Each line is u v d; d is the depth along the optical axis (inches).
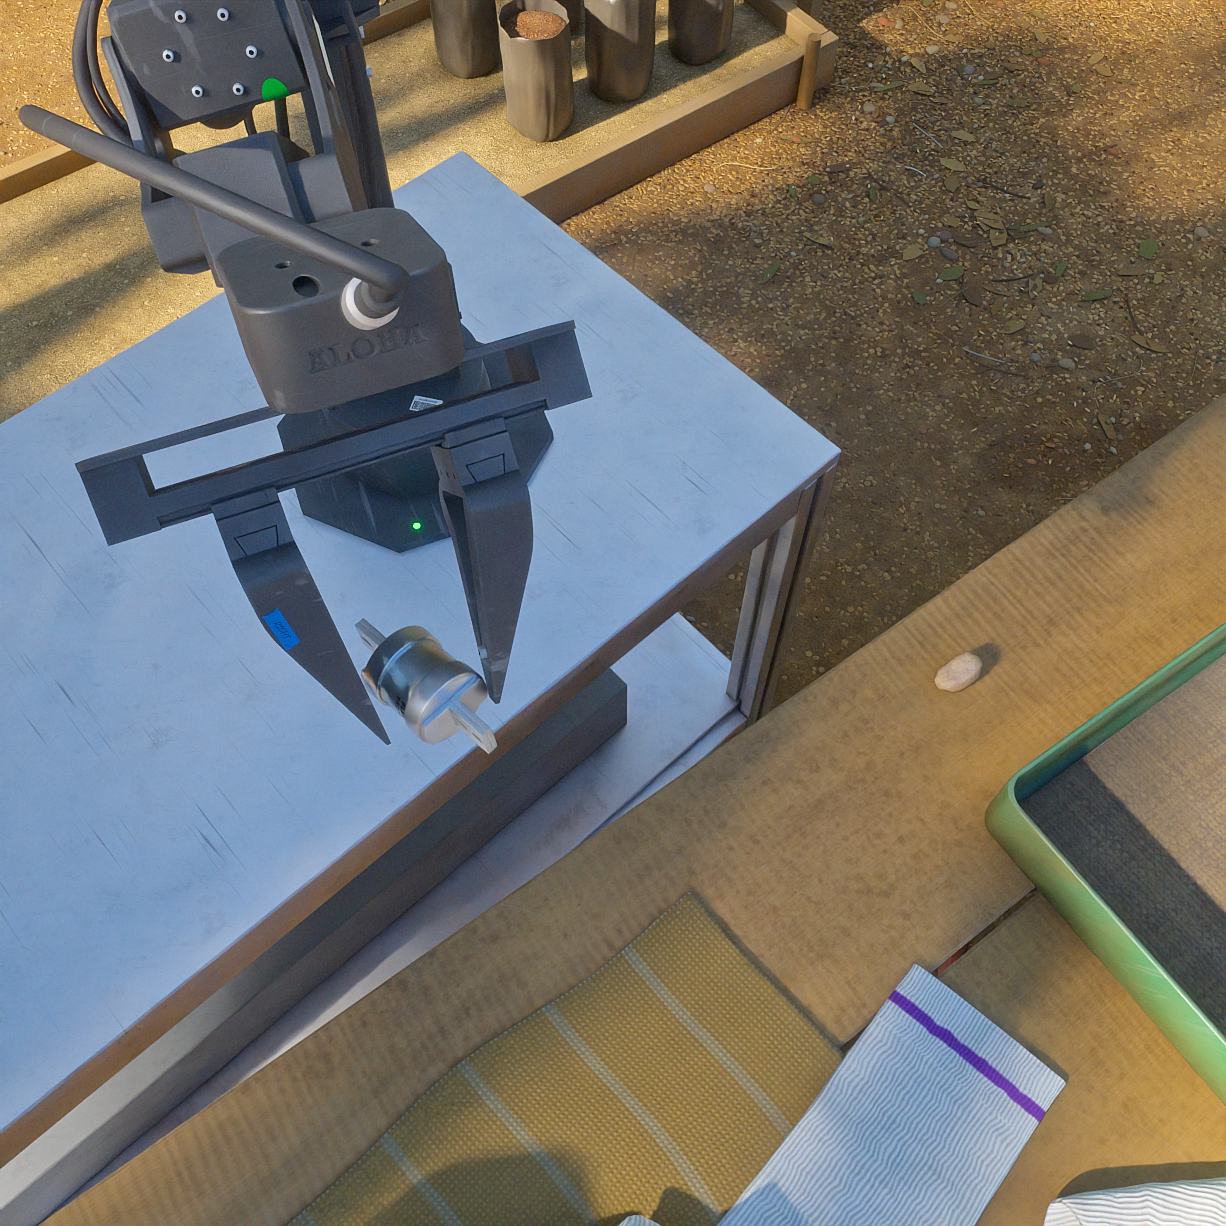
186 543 34.32
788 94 79.07
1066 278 71.73
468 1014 23.44
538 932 24.24
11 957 28.44
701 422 36.36
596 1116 22.45
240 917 28.87
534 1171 21.99
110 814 30.22
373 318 9.25
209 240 12.15
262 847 29.75
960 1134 22.14
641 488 35.14
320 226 10.79
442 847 44.75
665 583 33.50
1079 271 72.01
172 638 32.76
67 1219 21.72
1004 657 27.32
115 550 34.22
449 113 76.86
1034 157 77.13
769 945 24.08
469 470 13.90
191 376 37.47
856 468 64.79
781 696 57.96
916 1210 21.39
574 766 49.57
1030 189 75.63
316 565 33.90
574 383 14.17
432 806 31.95
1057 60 81.76
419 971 23.87
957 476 64.46
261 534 13.23
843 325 70.00
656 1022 23.29
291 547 13.22
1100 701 26.75
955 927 24.23
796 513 37.15
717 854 25.04
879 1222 21.37
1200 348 68.86
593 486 35.20
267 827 30.01
